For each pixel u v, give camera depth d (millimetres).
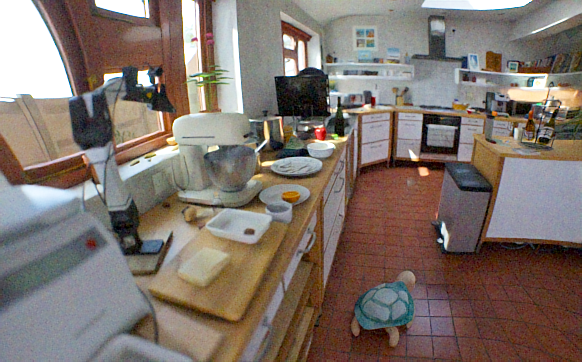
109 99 596
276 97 2320
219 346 439
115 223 663
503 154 1553
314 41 3840
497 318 1285
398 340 1282
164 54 1214
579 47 3076
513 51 3282
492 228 1777
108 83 618
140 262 652
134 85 744
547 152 1534
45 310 306
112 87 613
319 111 2177
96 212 746
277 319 933
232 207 1004
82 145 528
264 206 1003
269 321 650
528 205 1626
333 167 1411
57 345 322
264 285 610
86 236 389
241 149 1133
